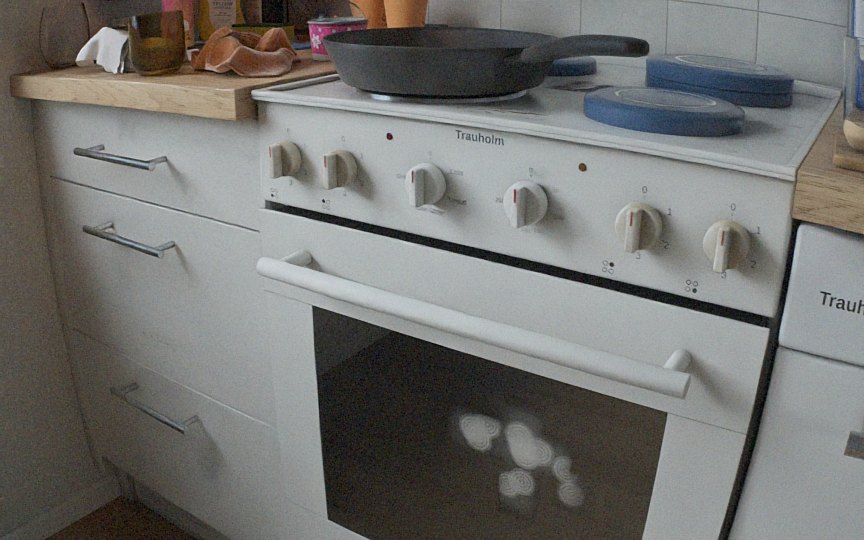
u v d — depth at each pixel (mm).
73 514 1459
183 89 911
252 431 1107
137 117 1045
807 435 630
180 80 949
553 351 678
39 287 1323
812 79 1046
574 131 669
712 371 659
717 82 869
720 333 645
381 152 805
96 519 1480
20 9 1155
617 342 707
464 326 725
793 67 1059
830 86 1023
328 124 834
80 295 1292
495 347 788
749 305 630
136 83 962
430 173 757
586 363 661
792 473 648
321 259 889
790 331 612
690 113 690
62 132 1178
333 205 865
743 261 610
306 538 1084
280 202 912
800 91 1021
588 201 691
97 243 1204
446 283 799
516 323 765
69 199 1221
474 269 774
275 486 1119
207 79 946
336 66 854
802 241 585
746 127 745
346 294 798
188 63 1121
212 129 961
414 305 757
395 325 856
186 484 1276
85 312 1299
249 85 885
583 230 702
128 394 1294
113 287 1214
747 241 603
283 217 904
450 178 767
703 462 689
